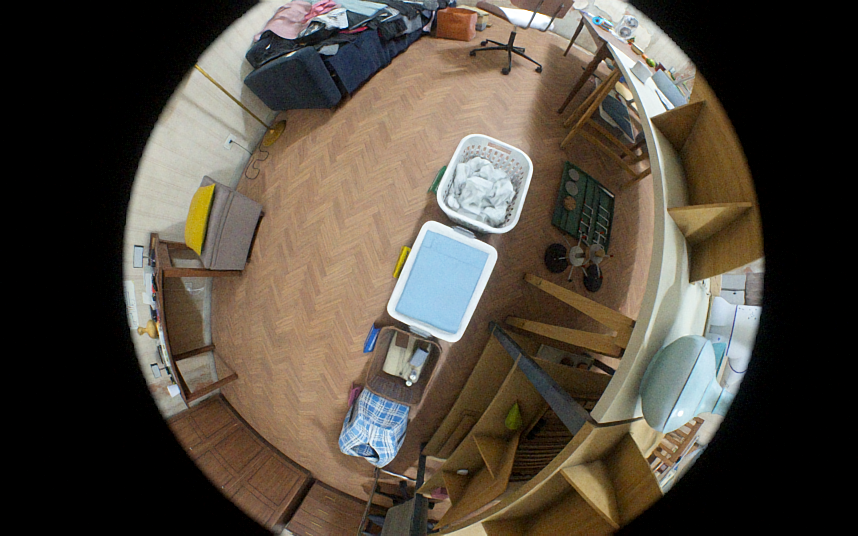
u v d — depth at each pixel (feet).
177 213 1.241
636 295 2.980
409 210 3.028
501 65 3.190
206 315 2.724
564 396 0.892
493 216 2.479
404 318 2.187
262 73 1.255
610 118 2.620
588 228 2.995
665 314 0.529
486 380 2.575
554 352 2.580
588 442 0.505
